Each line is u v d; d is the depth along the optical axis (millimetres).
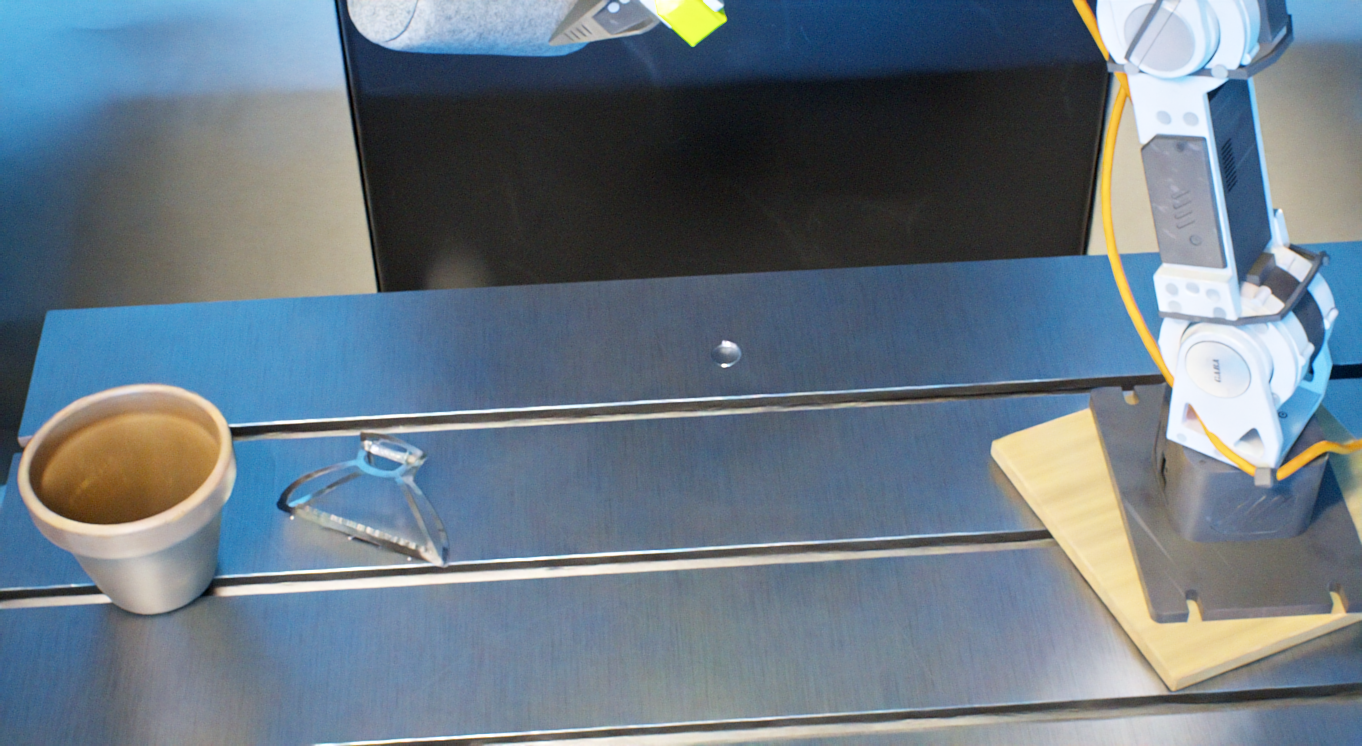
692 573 1225
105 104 1651
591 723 1148
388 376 1350
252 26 1612
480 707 1157
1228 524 1200
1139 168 1761
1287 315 1109
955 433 1305
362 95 1634
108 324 1389
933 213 1750
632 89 1646
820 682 1166
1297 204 1799
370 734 1145
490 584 1221
